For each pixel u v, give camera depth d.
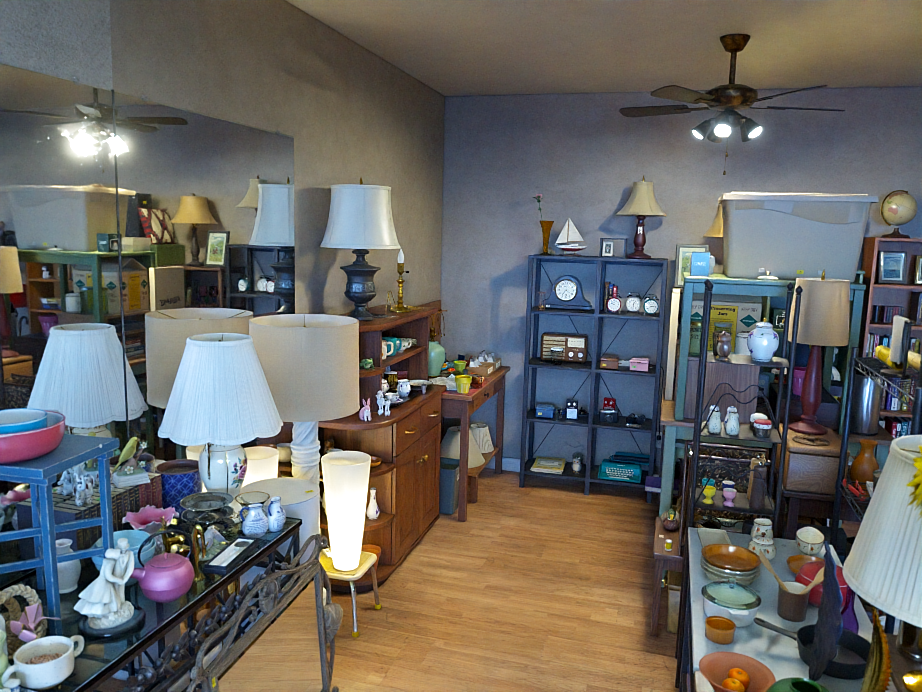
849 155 4.580
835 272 3.426
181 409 2.239
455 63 4.206
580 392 5.276
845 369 3.360
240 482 2.399
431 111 4.992
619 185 4.996
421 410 3.973
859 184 4.587
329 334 2.778
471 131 5.228
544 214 5.167
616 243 5.057
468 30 3.502
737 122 3.487
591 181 5.045
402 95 4.461
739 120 3.489
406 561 3.949
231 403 2.244
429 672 2.959
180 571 1.874
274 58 3.050
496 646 3.159
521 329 5.331
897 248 4.559
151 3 2.328
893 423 4.534
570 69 4.278
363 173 3.992
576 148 5.041
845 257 3.400
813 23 3.213
